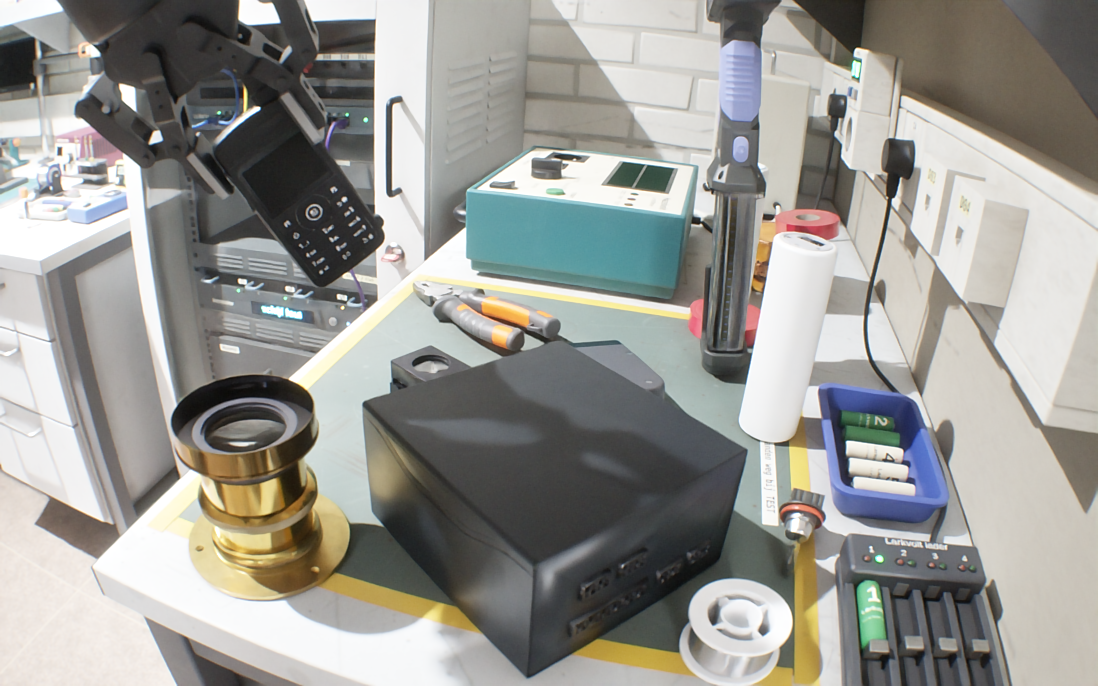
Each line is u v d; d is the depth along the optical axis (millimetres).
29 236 1073
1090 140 327
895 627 350
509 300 707
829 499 480
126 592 365
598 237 763
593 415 409
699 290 824
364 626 362
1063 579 296
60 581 1321
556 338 692
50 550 1402
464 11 979
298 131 377
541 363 462
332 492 465
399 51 898
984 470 448
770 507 472
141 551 388
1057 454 340
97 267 1181
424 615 373
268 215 391
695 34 1248
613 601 353
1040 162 334
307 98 351
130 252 1268
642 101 1325
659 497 344
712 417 577
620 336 703
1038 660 295
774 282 499
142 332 1342
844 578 380
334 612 369
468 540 343
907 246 753
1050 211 297
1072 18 249
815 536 444
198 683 411
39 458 1256
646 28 1266
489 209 781
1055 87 374
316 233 409
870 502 447
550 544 310
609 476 358
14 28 1615
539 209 767
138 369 1343
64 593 1291
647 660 351
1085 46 253
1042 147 400
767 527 453
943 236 400
